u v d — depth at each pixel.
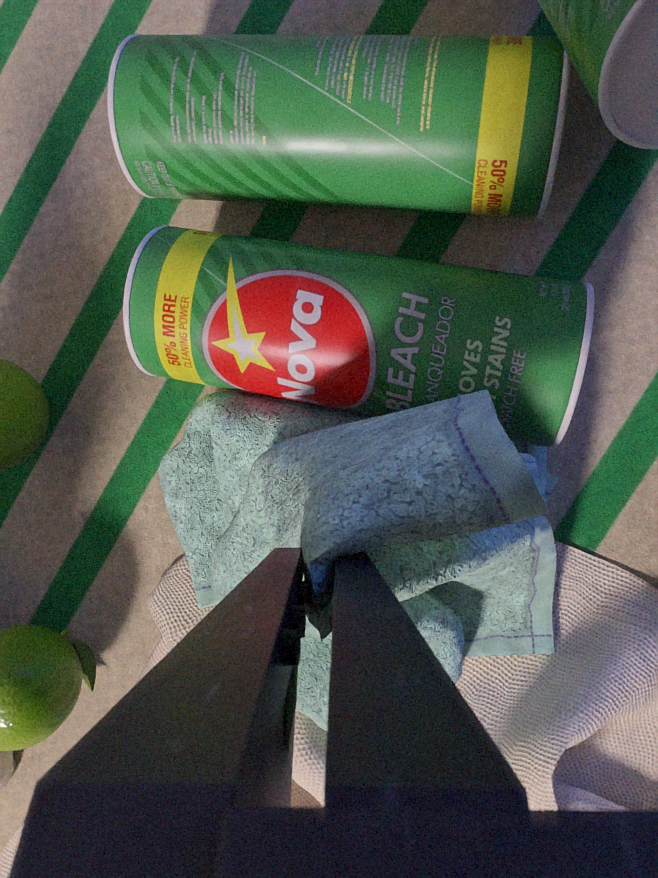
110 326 0.329
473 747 0.067
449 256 0.297
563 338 0.226
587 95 0.286
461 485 0.135
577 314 0.228
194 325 0.252
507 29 0.292
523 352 0.228
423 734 0.069
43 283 0.336
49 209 0.335
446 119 0.235
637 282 0.282
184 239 0.261
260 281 0.247
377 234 0.304
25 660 0.280
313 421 0.268
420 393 0.243
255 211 0.314
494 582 0.253
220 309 0.248
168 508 0.303
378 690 0.079
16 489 0.339
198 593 0.305
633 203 0.283
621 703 0.253
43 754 0.336
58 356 0.334
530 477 0.133
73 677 0.295
